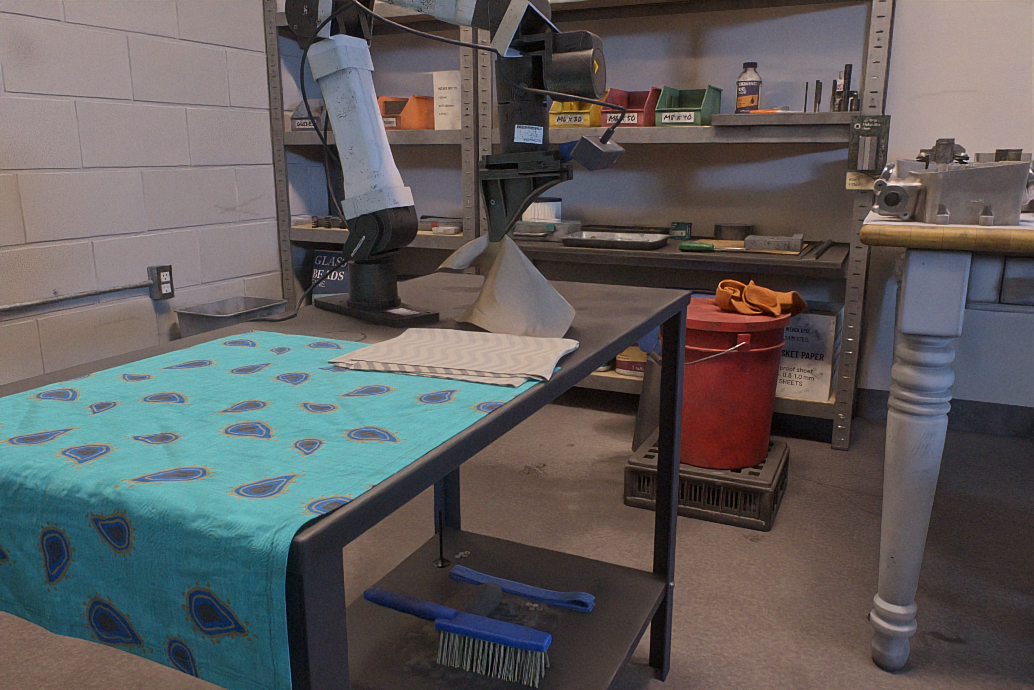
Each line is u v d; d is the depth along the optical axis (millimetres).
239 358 820
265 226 3084
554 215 2817
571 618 1215
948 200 1197
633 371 2662
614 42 2790
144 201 2583
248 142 2962
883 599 1360
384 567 1721
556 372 773
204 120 2767
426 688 1057
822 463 2295
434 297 1170
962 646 1447
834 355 2408
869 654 1424
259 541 446
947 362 1236
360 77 981
